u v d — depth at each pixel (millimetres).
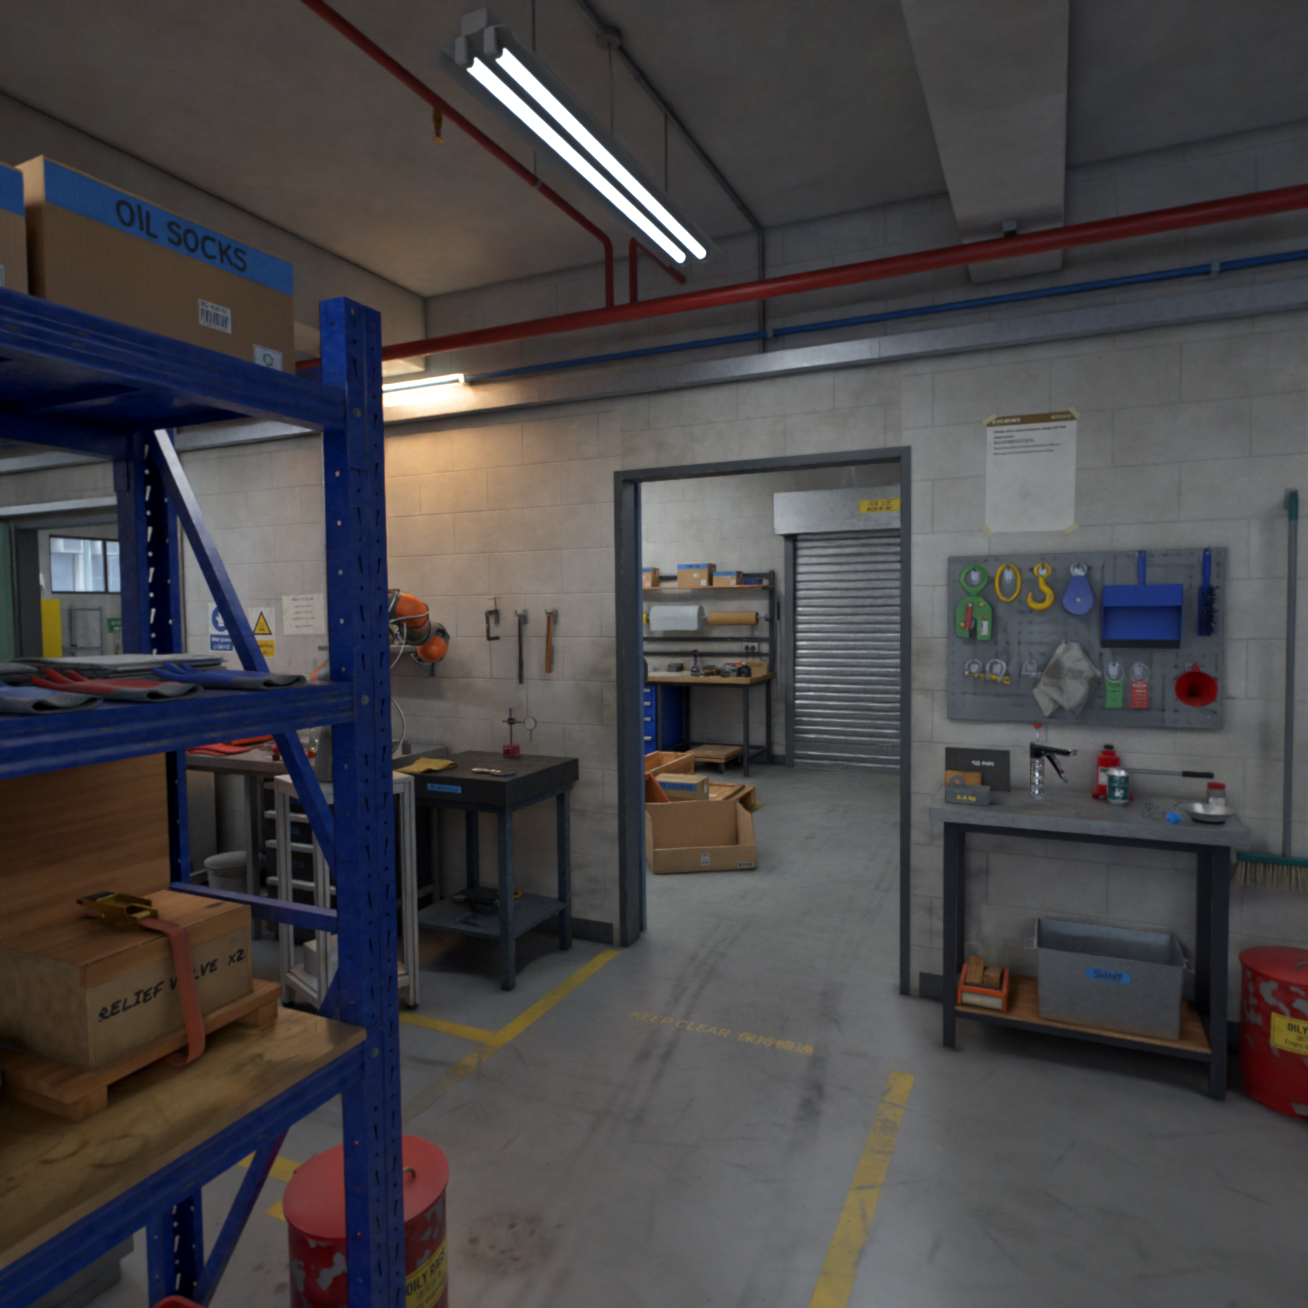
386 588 1409
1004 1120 2603
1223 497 2932
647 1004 3394
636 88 2576
